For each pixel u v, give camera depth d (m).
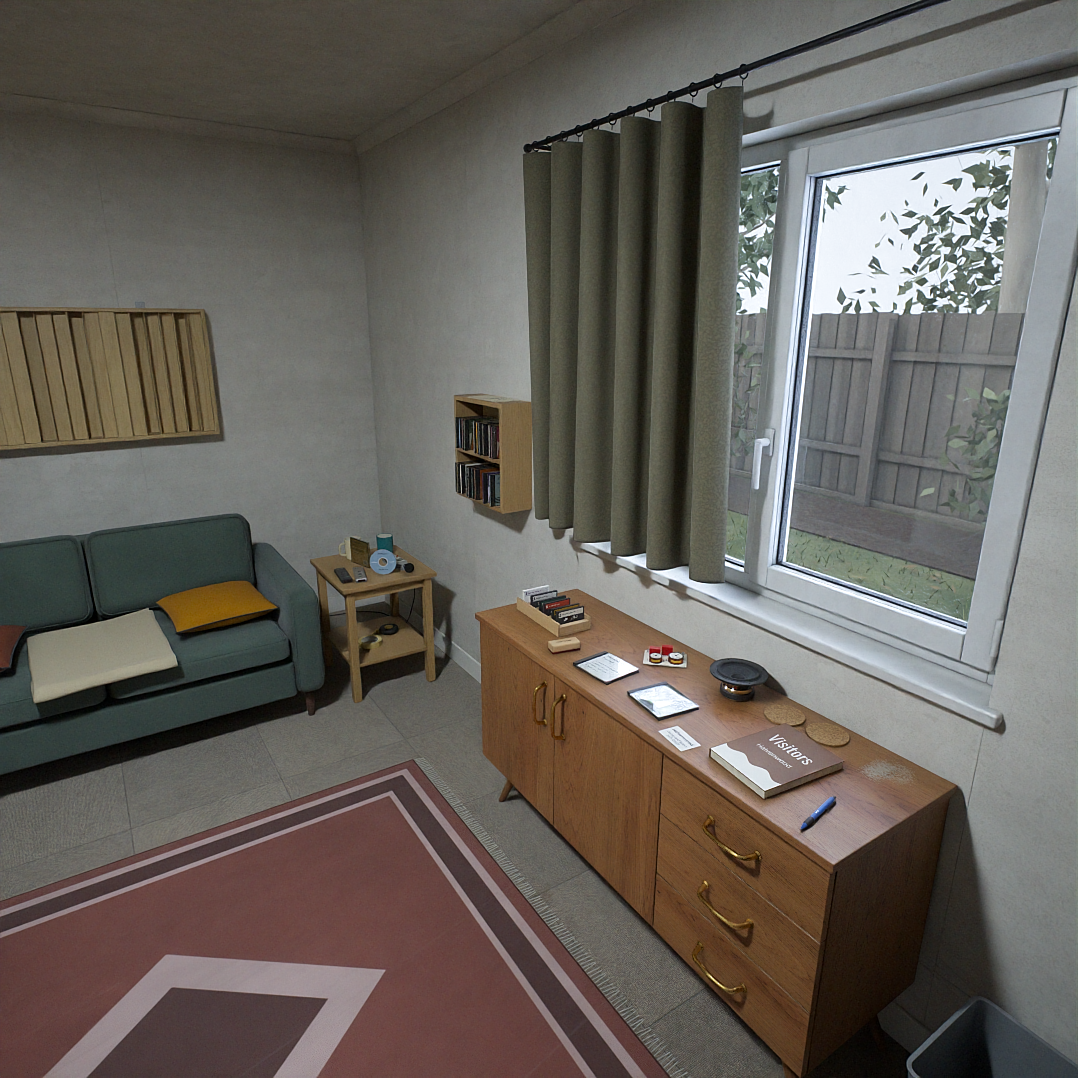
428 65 2.556
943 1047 1.406
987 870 1.480
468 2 2.048
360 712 3.155
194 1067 1.650
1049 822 1.364
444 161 2.955
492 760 2.448
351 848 2.335
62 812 2.508
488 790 2.634
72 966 1.906
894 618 1.649
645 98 1.957
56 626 2.948
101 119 3.101
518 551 2.930
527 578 2.902
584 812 1.987
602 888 2.181
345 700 3.254
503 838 2.390
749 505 1.990
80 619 2.994
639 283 1.914
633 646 2.120
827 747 1.620
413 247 3.327
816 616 1.857
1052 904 1.382
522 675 2.172
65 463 3.335
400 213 3.390
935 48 1.326
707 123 1.604
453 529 3.429
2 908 2.092
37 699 2.400
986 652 1.486
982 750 1.451
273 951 1.953
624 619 2.311
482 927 2.033
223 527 3.257
